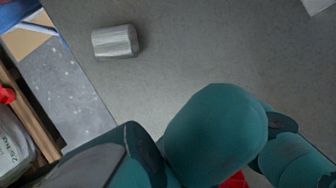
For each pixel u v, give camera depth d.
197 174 0.078
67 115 1.391
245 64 0.287
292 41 0.270
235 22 0.279
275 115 0.117
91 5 0.313
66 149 1.451
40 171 1.540
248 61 0.286
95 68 0.333
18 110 1.358
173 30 0.297
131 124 0.072
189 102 0.079
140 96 0.328
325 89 0.274
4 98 1.334
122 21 0.309
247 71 0.289
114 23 0.312
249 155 0.073
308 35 0.265
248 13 0.273
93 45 0.303
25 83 1.405
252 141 0.071
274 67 0.281
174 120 0.083
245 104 0.073
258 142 0.073
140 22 0.304
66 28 0.329
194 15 0.287
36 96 1.409
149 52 0.310
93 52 0.328
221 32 0.285
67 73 1.324
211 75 0.299
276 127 0.109
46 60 1.336
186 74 0.306
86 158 0.058
